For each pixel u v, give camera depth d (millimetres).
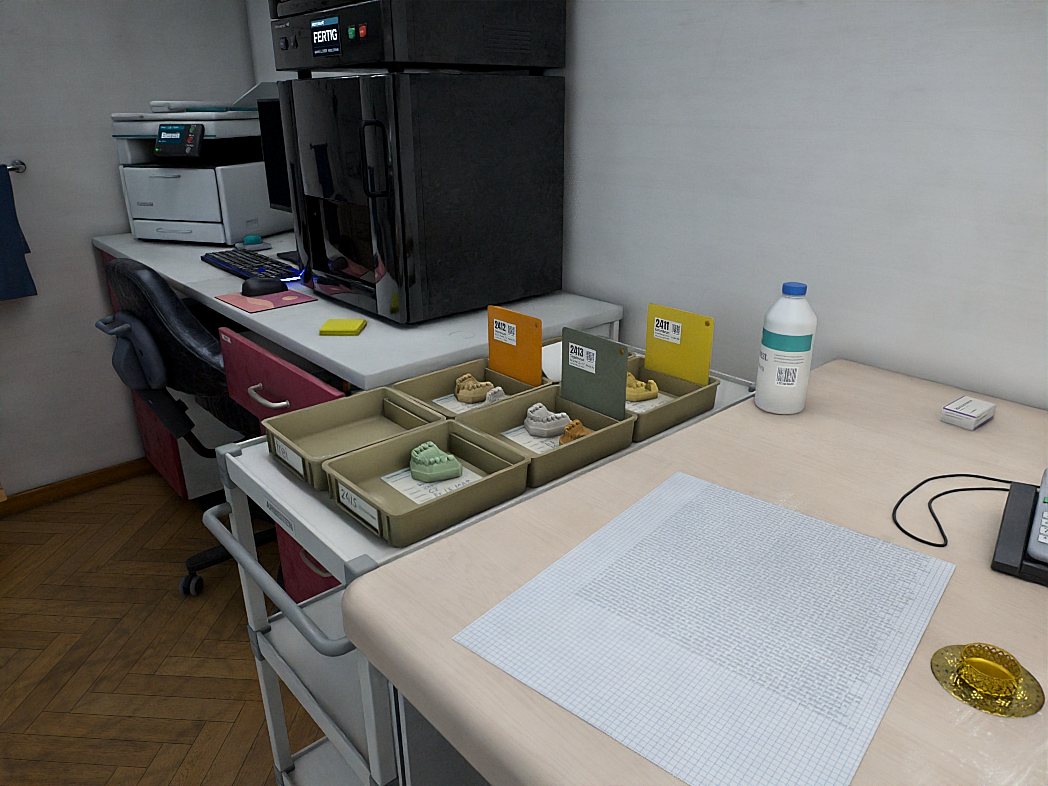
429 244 1448
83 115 2459
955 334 1148
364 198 1446
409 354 1331
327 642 804
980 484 868
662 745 518
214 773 1605
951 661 592
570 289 1779
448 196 1446
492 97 1451
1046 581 681
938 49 1066
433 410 1089
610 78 1530
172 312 1723
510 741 526
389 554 829
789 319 1015
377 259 1466
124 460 2864
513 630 633
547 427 1098
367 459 972
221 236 2317
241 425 1976
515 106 1494
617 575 706
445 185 1435
